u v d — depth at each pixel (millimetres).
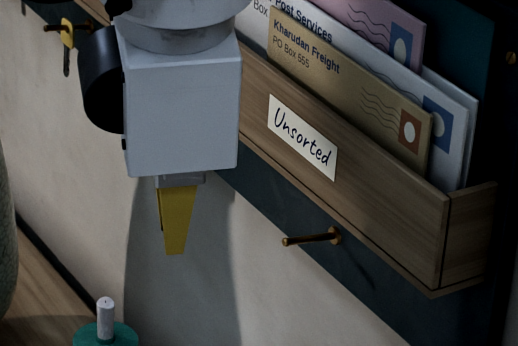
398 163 857
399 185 857
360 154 884
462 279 865
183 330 1277
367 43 885
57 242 1479
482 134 848
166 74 794
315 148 925
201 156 838
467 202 836
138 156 830
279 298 1120
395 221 869
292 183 959
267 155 980
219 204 1167
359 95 893
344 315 1045
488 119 840
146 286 1321
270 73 951
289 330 1118
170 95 804
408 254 866
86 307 1392
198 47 795
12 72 1476
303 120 929
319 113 912
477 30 822
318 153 923
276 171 1055
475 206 841
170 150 831
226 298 1194
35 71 1425
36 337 1349
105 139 1323
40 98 1430
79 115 1360
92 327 1164
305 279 1080
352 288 1005
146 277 1317
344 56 898
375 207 884
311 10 927
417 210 848
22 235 1490
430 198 835
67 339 1349
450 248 846
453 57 846
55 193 1453
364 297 995
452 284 863
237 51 800
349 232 992
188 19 765
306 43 929
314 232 1030
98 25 1251
